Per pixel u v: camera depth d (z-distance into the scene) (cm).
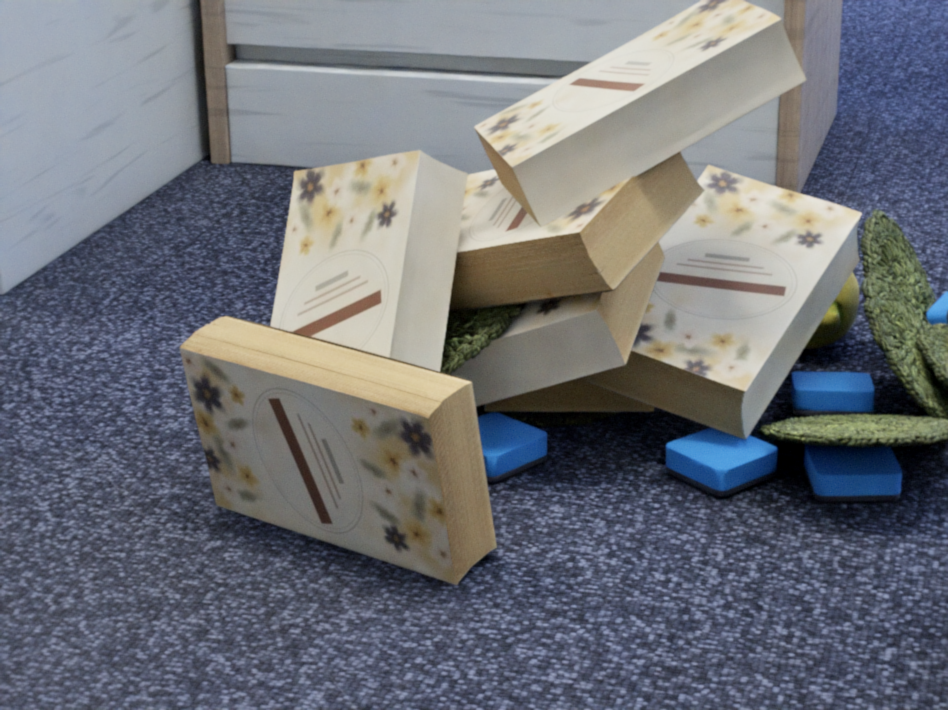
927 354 122.5
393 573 107.5
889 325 122.0
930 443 110.0
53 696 96.2
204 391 110.8
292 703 95.3
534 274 113.4
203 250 159.1
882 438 109.4
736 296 121.5
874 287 123.6
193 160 181.7
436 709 94.6
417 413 101.1
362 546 109.3
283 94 178.5
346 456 106.3
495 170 122.4
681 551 109.4
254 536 111.9
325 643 100.6
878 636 100.4
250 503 113.6
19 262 151.9
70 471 120.3
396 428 102.7
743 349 118.2
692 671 97.5
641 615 102.8
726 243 125.0
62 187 157.6
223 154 181.9
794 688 95.9
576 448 122.3
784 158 167.3
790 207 126.9
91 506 115.8
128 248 159.9
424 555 106.4
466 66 175.4
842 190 171.7
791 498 115.3
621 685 96.4
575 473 119.0
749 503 114.8
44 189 154.7
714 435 119.2
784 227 125.6
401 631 101.6
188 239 161.8
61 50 155.4
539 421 125.5
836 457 116.0
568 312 114.3
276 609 104.0
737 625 101.6
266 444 109.9
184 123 179.1
